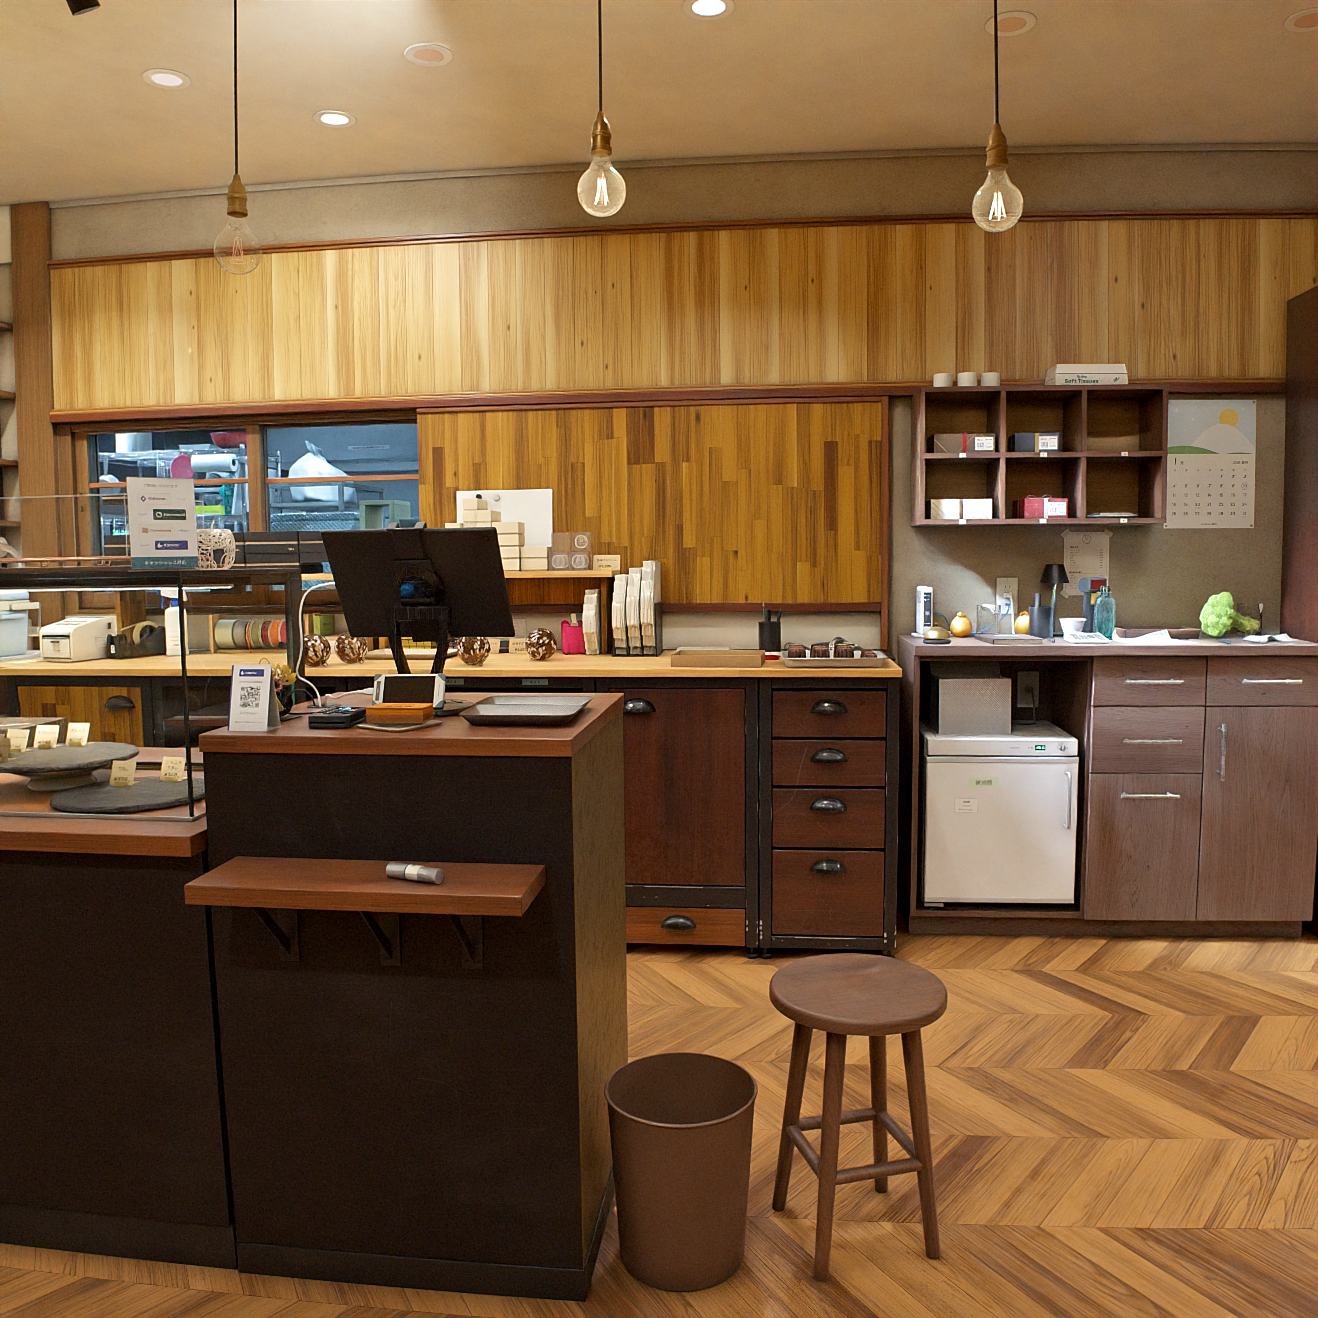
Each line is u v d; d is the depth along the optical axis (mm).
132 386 3762
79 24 2487
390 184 3619
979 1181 1936
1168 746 3080
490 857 1579
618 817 2011
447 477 3650
